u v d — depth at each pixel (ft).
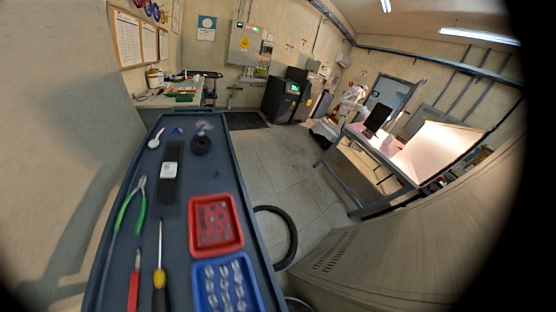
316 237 1.510
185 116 1.515
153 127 1.095
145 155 0.812
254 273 0.245
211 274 0.215
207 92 5.476
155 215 0.432
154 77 1.982
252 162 3.953
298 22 4.846
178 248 0.310
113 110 0.764
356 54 6.344
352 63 7.006
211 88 5.461
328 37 5.744
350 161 4.202
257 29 4.444
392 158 1.211
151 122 1.687
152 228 0.356
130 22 0.965
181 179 0.731
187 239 0.371
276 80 5.842
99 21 0.383
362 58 5.863
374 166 3.705
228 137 1.206
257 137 5.353
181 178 0.739
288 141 5.382
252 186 3.057
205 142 1.084
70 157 0.254
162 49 2.447
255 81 6.828
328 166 3.154
